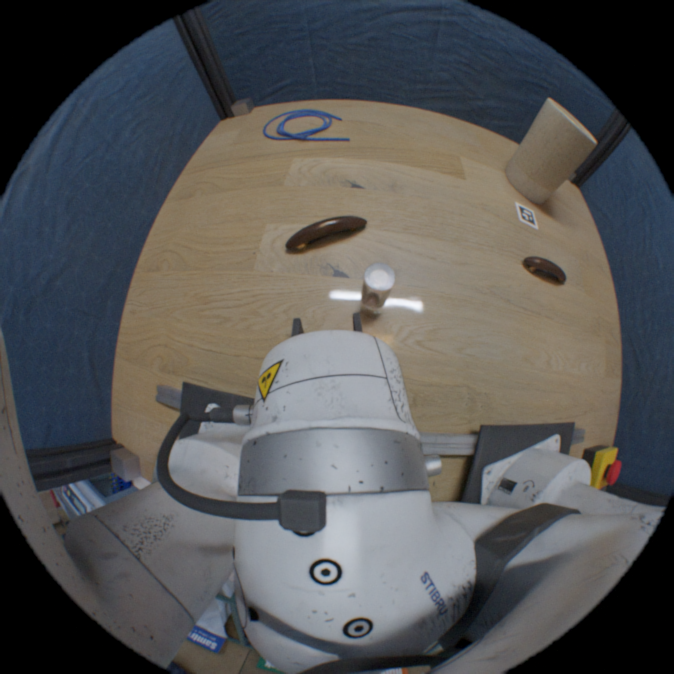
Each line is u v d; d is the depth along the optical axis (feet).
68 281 0.488
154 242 0.932
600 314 0.762
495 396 0.758
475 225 0.854
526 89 0.398
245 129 1.032
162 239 0.930
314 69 0.753
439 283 0.825
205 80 0.625
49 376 0.415
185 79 0.493
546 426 0.643
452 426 0.755
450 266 0.832
